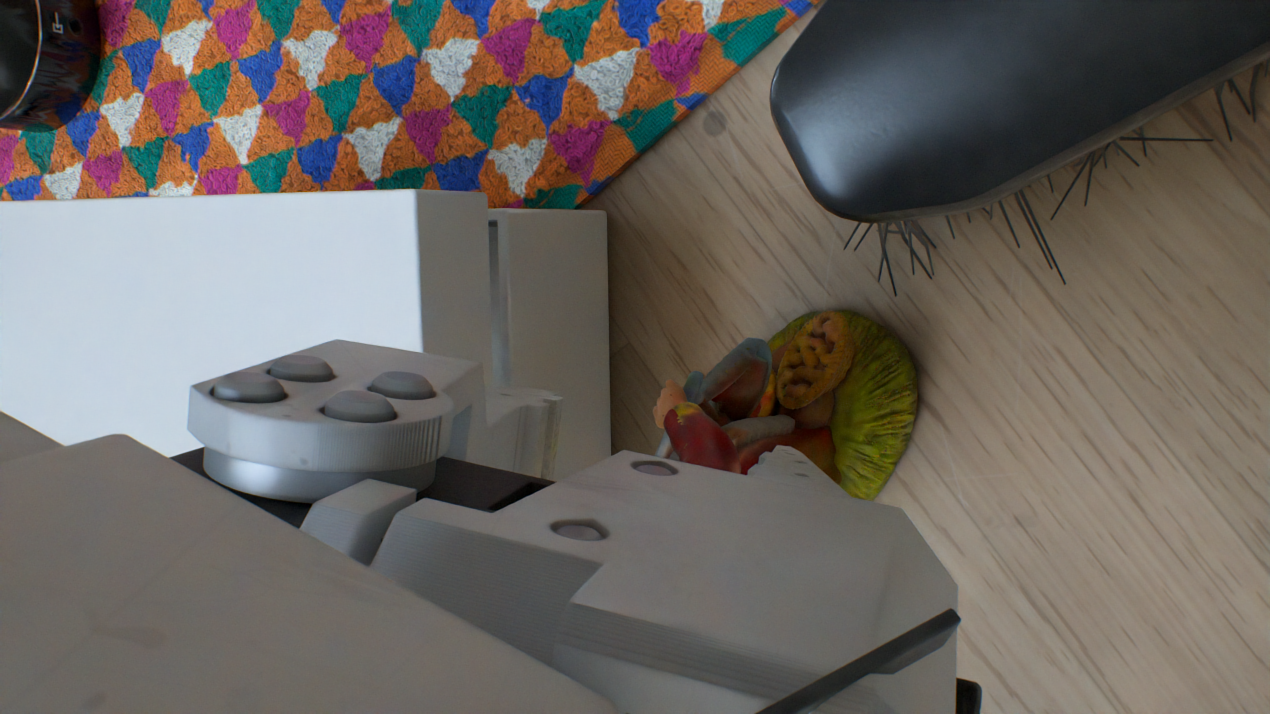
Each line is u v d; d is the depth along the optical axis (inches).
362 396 3.59
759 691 2.49
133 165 12.17
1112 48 5.79
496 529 3.08
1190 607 8.53
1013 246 8.81
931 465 9.21
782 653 2.54
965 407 9.06
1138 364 8.53
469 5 10.37
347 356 4.45
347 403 3.51
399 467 3.57
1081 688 8.89
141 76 12.02
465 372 4.46
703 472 3.97
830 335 8.39
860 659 2.49
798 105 6.46
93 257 7.84
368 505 3.23
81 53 11.90
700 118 9.74
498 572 2.96
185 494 1.98
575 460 9.50
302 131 11.24
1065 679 8.93
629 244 10.10
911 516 9.31
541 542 3.02
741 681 2.50
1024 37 5.95
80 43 11.86
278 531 1.99
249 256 7.34
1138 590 8.66
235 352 7.48
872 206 6.36
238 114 11.54
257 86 11.42
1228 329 8.27
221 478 3.55
